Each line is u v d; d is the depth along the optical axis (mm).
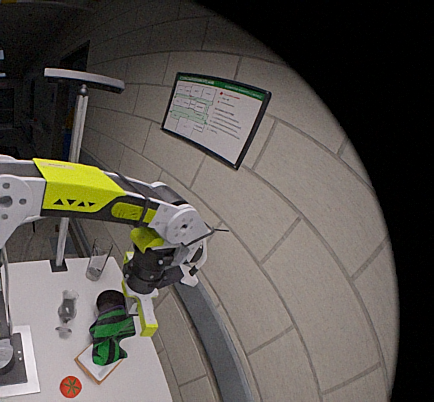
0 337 339
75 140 343
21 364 513
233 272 469
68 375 537
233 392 466
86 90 234
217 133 324
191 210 172
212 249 538
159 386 532
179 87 333
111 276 735
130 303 345
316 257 179
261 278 368
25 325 588
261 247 346
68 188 138
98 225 1463
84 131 1272
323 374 171
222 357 523
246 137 238
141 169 795
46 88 1979
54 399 502
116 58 503
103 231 1398
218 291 546
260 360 387
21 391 492
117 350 522
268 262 333
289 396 269
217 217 480
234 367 470
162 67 325
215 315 550
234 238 435
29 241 2109
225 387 503
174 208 174
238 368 455
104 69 653
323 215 125
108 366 520
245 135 237
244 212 369
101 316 524
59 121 1980
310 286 212
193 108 346
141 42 286
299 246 223
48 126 2271
